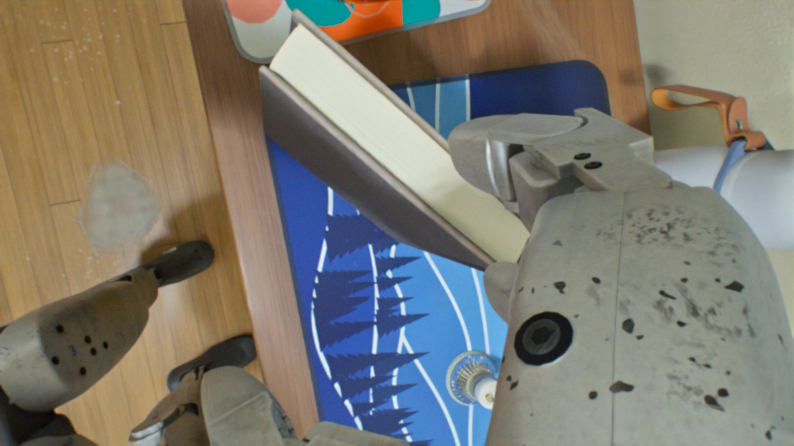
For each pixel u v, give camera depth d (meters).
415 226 0.287
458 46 0.461
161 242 1.153
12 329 0.492
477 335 0.473
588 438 0.059
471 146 0.162
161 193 1.148
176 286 1.164
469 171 0.168
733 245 0.072
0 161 1.073
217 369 0.139
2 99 1.069
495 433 0.068
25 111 1.080
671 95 0.519
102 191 1.119
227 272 1.189
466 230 0.239
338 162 0.275
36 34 1.079
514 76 0.470
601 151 0.115
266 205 0.428
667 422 0.057
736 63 0.444
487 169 0.158
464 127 0.171
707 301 0.065
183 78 1.149
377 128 0.227
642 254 0.075
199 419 0.799
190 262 1.139
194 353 1.179
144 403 1.159
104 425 1.142
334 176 0.342
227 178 0.420
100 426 1.140
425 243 0.325
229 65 0.416
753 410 0.055
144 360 1.155
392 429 0.457
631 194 0.088
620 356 0.063
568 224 0.087
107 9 1.108
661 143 0.544
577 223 0.086
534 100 0.476
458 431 0.472
